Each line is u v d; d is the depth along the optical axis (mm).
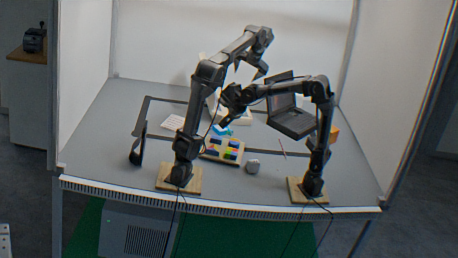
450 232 1770
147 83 2204
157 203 1282
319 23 1846
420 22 1026
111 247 1685
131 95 2052
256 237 1762
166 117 1825
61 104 1482
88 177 1382
